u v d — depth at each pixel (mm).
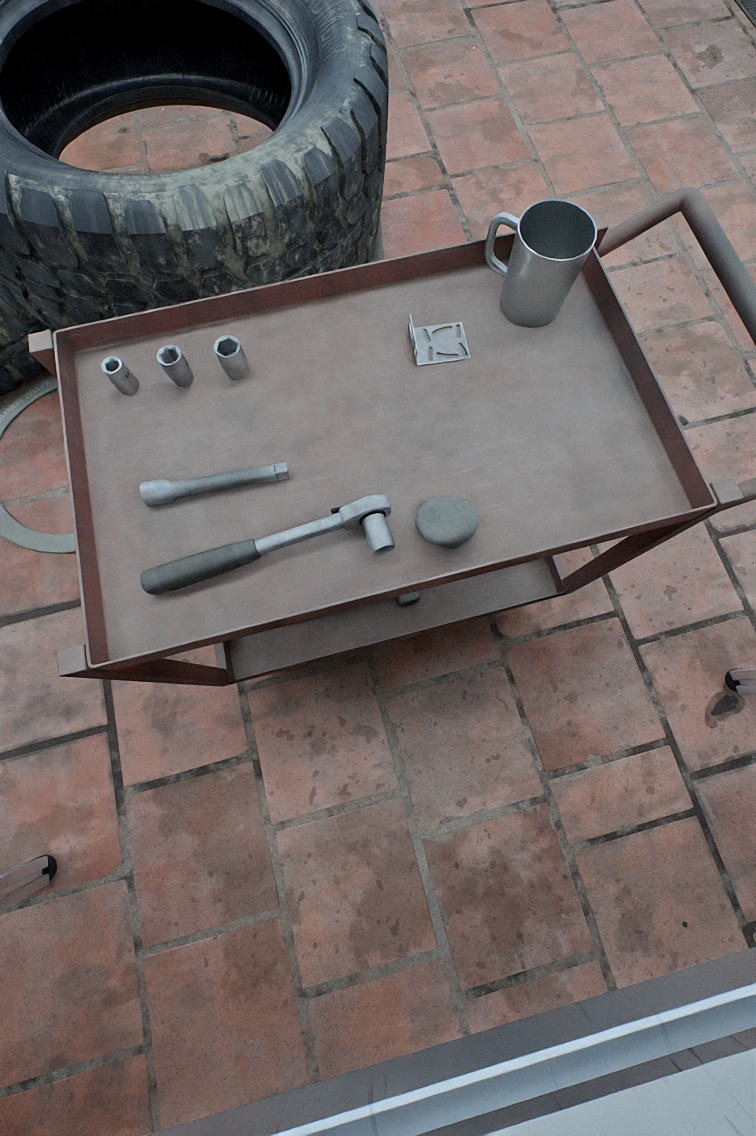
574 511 456
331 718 890
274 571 442
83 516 439
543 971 788
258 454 473
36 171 620
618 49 1355
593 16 1391
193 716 891
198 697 900
